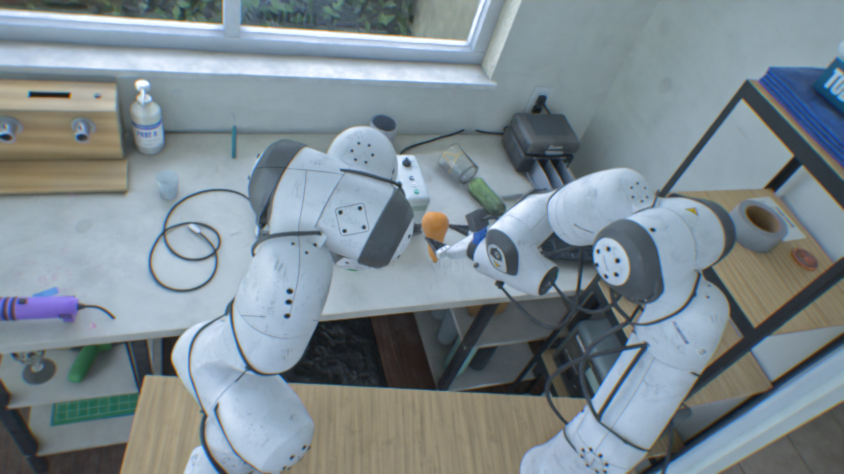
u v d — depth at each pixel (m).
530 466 1.227
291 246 0.706
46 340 1.201
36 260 1.308
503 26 1.742
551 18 1.716
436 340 2.150
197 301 1.337
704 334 0.813
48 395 1.430
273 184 0.724
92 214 1.420
